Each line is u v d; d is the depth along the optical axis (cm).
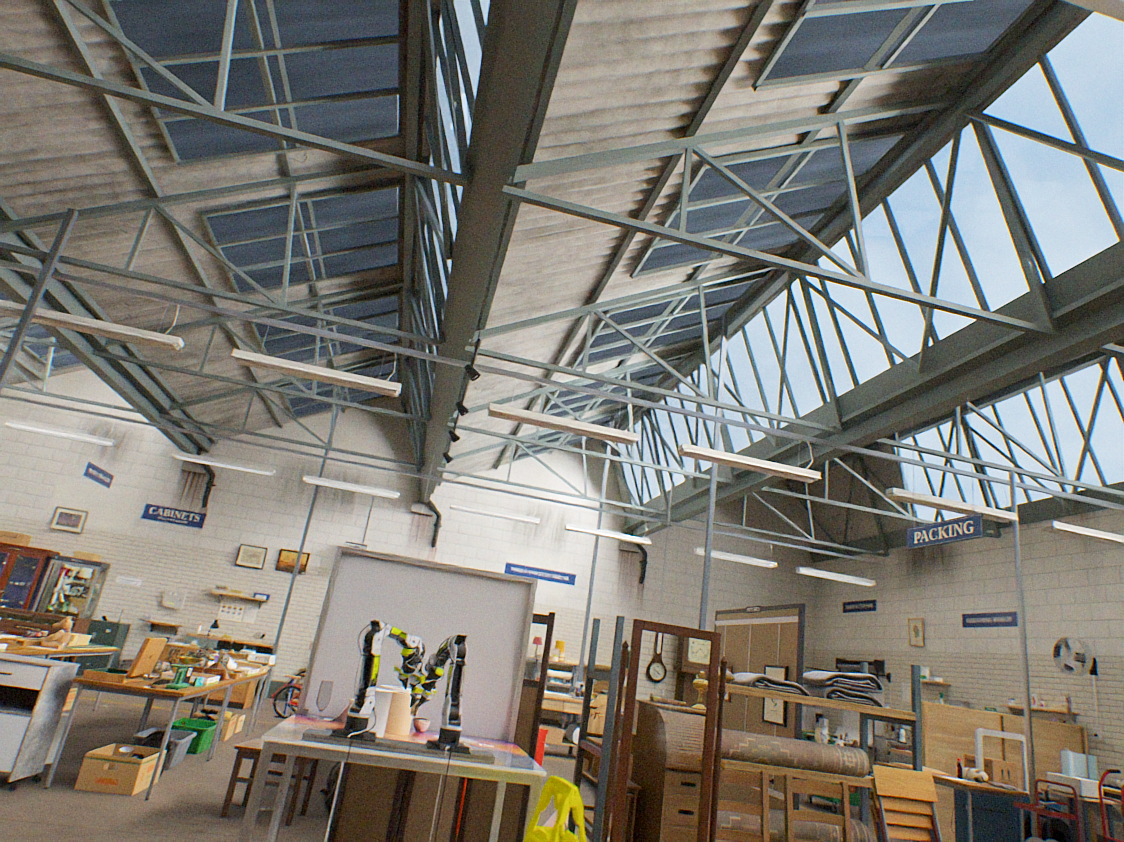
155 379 1049.1
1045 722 903.7
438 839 395.7
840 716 1402.9
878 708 424.8
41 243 699.6
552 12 339.5
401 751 297.3
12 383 1335.9
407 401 1502.1
